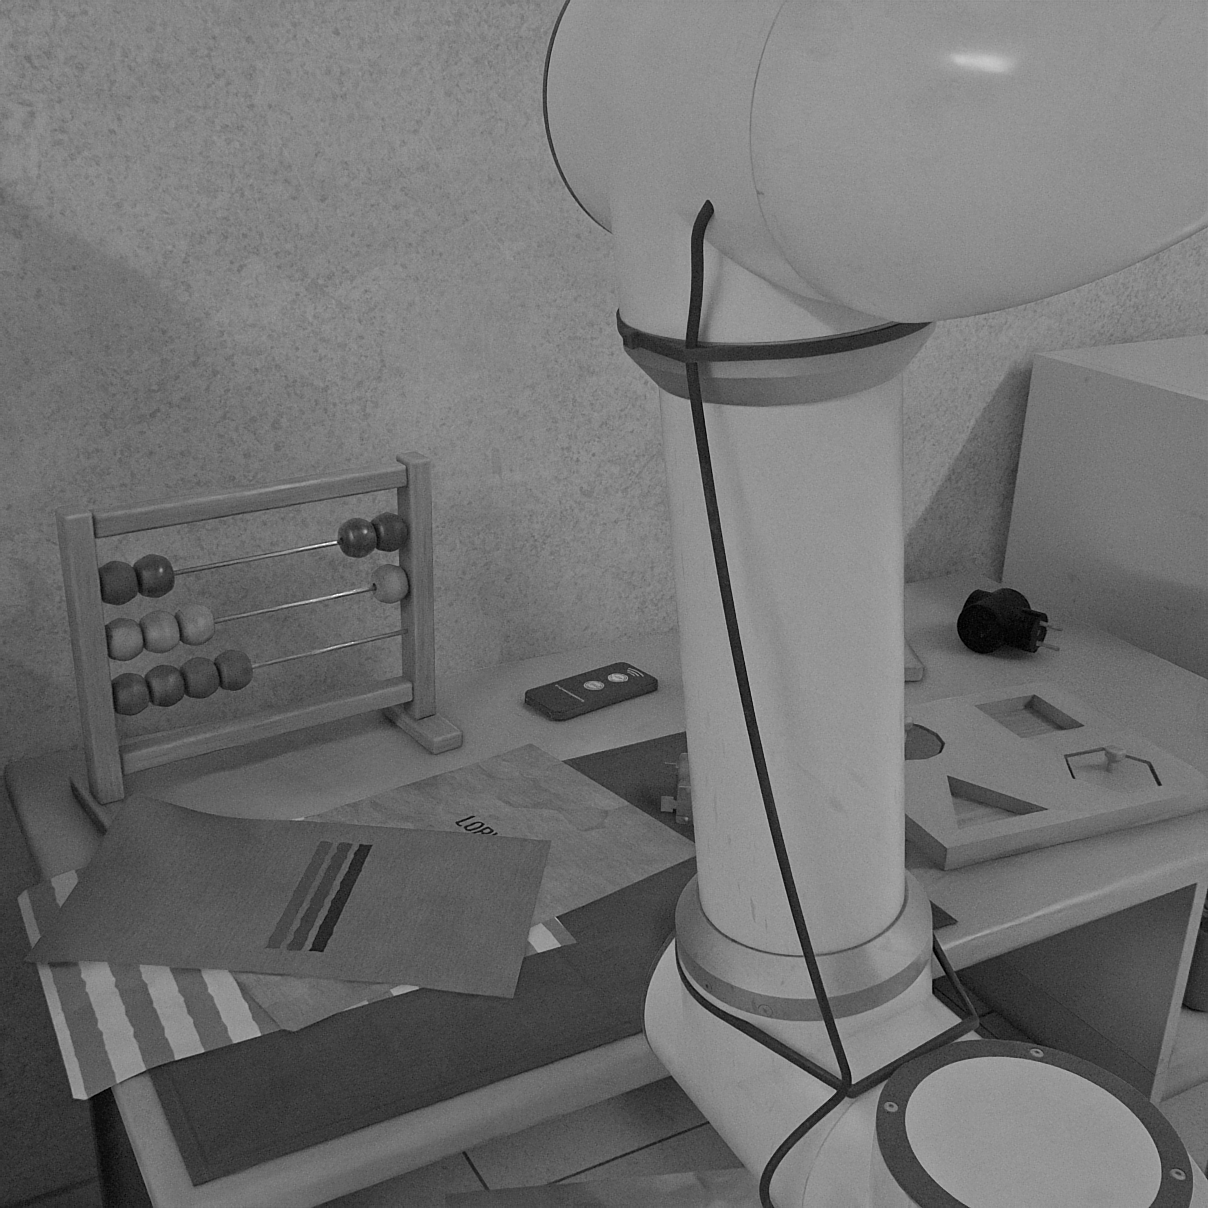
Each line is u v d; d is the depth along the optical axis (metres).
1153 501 1.332
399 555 1.068
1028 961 1.585
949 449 1.444
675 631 1.316
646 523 1.292
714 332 0.478
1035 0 0.355
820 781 0.564
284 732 1.040
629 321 0.509
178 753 0.995
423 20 1.038
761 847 0.582
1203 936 1.480
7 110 0.927
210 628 0.974
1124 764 1.063
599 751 1.095
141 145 0.974
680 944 0.639
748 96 0.404
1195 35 0.352
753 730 0.509
